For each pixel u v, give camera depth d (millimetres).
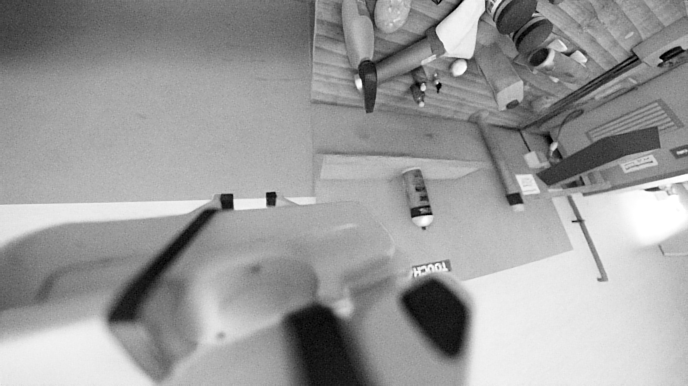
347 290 89
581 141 842
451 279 73
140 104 486
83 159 401
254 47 675
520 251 635
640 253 905
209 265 61
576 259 723
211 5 706
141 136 457
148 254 69
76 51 488
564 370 523
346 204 152
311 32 707
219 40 645
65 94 438
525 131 955
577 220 783
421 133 717
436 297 62
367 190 561
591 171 559
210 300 63
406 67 468
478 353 478
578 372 532
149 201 411
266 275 72
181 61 571
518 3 310
